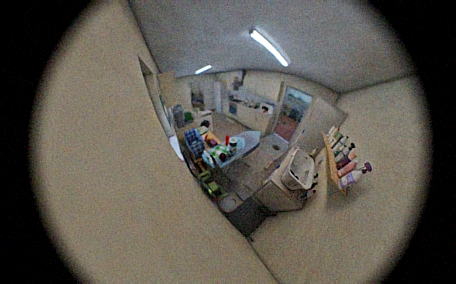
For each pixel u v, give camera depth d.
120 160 0.057
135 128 0.131
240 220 1.047
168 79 0.762
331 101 0.739
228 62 1.373
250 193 1.511
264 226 0.847
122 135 0.073
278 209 0.942
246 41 0.407
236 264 0.103
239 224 1.051
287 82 1.469
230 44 0.502
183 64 1.022
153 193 0.120
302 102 3.607
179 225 0.123
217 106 4.004
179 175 0.449
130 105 0.104
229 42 0.452
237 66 1.778
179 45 0.333
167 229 0.079
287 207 0.745
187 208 0.249
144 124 0.199
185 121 1.702
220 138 2.726
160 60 0.477
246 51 0.683
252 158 2.173
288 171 0.643
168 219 0.107
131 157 0.092
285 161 1.026
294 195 0.661
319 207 0.312
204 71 2.399
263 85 1.923
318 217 0.247
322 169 0.619
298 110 4.027
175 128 1.573
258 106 2.553
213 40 0.390
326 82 0.528
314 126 0.900
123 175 0.055
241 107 2.916
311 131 0.989
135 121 0.134
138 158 0.119
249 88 2.376
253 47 0.526
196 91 6.836
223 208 1.009
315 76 0.611
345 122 0.353
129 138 0.097
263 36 0.264
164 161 0.309
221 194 1.417
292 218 0.531
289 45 0.263
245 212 1.136
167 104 1.047
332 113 0.520
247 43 0.448
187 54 0.621
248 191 1.544
